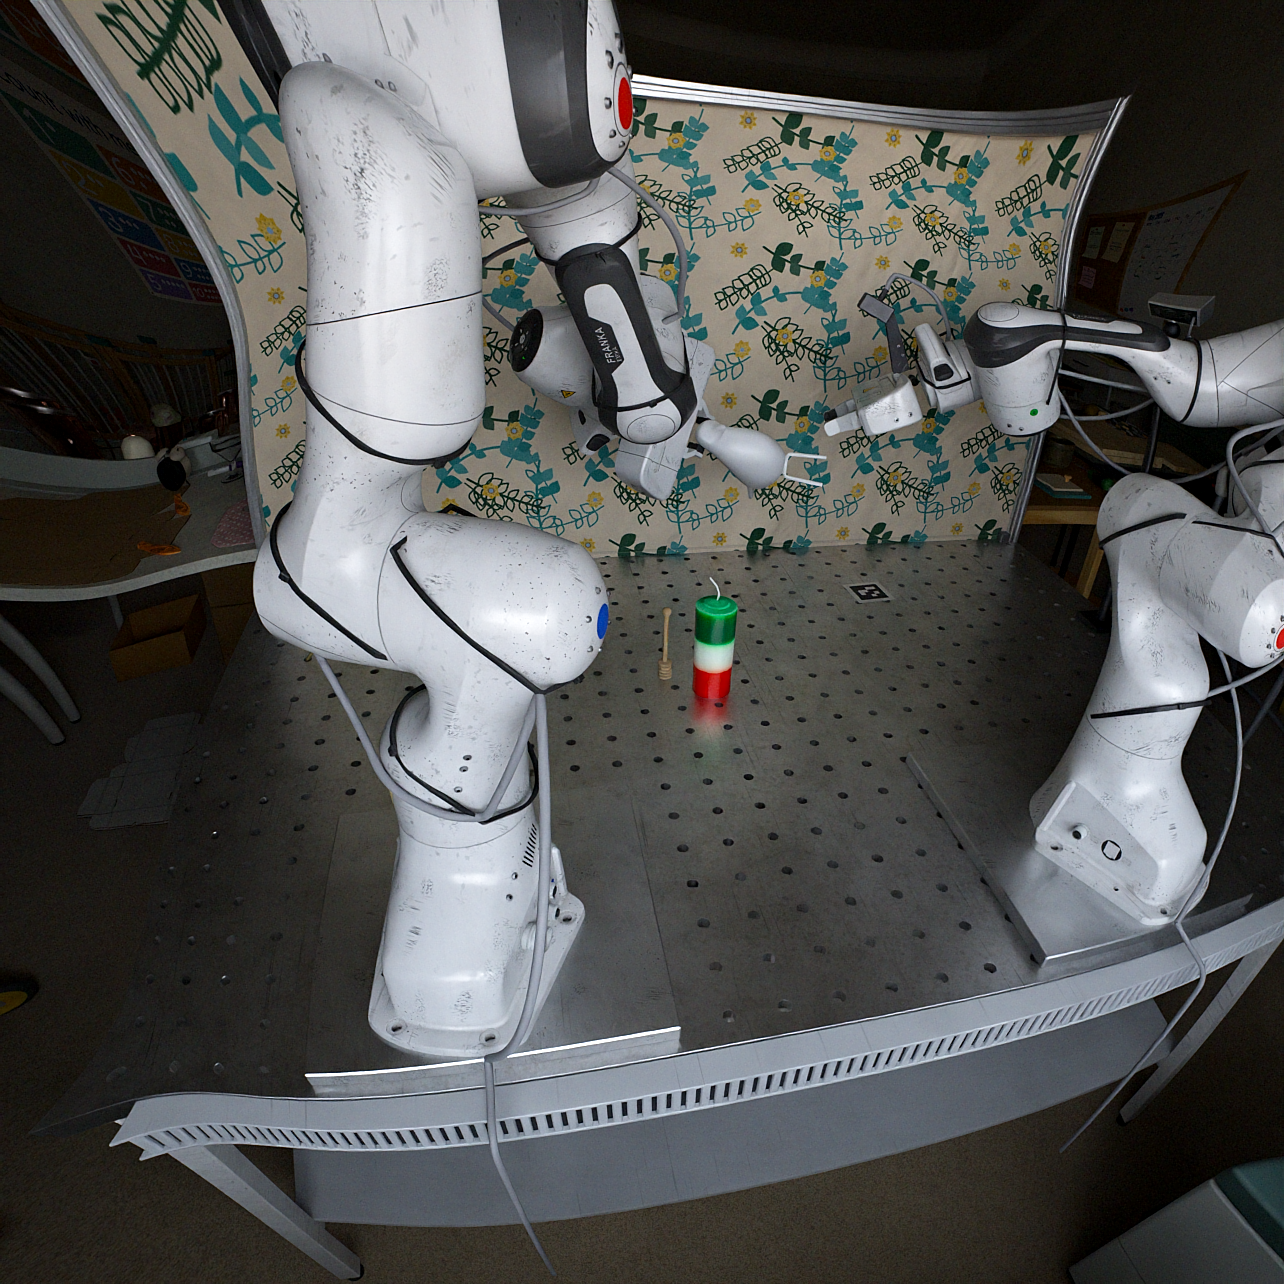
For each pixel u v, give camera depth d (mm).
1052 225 1126
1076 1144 1242
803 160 1005
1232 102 3381
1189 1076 1328
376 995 629
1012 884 777
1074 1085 1109
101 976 1350
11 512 1459
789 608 1262
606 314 607
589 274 564
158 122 860
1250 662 581
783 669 1112
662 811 862
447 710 500
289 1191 1077
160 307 4487
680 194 1021
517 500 1282
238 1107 547
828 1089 1105
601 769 915
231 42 839
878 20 4190
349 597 461
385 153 308
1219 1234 752
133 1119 525
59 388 4603
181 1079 551
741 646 1158
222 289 917
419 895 602
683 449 967
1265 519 572
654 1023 634
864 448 1362
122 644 2265
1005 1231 1113
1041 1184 1183
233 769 879
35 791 1777
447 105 342
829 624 1225
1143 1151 1205
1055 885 778
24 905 1485
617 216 536
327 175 311
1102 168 3879
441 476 1228
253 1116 544
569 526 1331
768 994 682
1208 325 3349
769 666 1117
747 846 826
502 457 1232
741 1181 992
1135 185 3694
